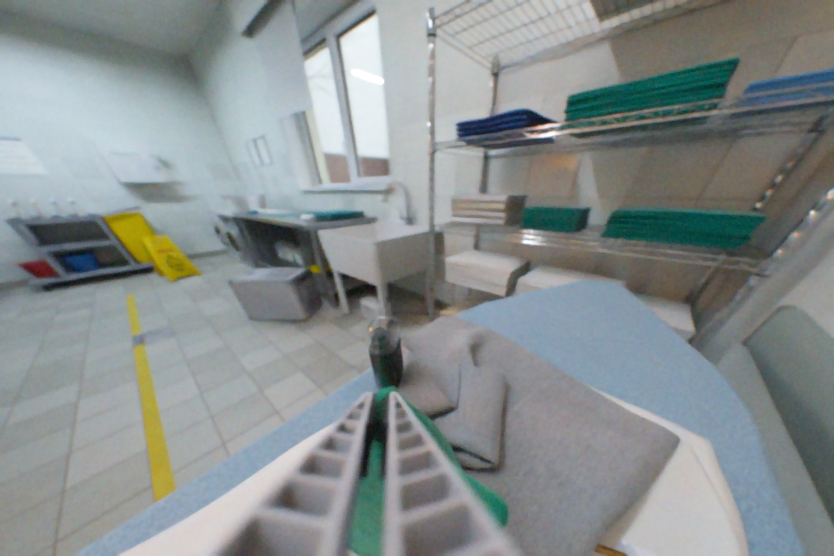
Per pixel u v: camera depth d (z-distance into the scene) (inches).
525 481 7.75
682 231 26.47
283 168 101.90
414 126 55.08
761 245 30.42
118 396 46.82
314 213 73.19
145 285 102.13
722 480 7.98
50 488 32.41
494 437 8.48
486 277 44.66
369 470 4.39
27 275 102.55
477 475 7.87
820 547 11.30
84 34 92.15
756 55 25.97
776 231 28.66
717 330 25.35
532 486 7.61
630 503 6.97
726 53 27.01
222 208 140.71
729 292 32.40
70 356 58.51
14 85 86.42
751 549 6.51
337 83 70.96
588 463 8.13
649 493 7.69
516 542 6.26
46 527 28.63
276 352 58.68
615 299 20.69
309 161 99.45
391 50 50.68
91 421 41.80
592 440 8.94
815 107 20.95
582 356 13.91
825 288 18.12
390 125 59.17
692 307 38.72
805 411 13.86
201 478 8.34
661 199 35.42
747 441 9.21
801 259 22.17
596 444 8.79
